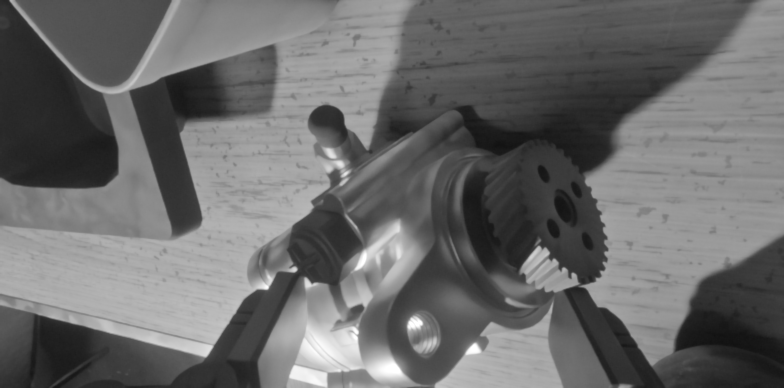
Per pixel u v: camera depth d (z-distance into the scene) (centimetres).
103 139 27.4
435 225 11.9
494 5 16.9
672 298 18.3
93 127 27.7
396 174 13.5
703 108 15.6
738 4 14.2
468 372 23.7
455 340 10.8
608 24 15.8
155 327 33.4
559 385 21.8
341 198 11.7
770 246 16.3
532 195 11.1
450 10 17.6
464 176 12.5
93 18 13.7
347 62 20.0
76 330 172.2
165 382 160.9
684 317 18.4
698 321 18.2
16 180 23.7
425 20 18.1
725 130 15.6
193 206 20.8
